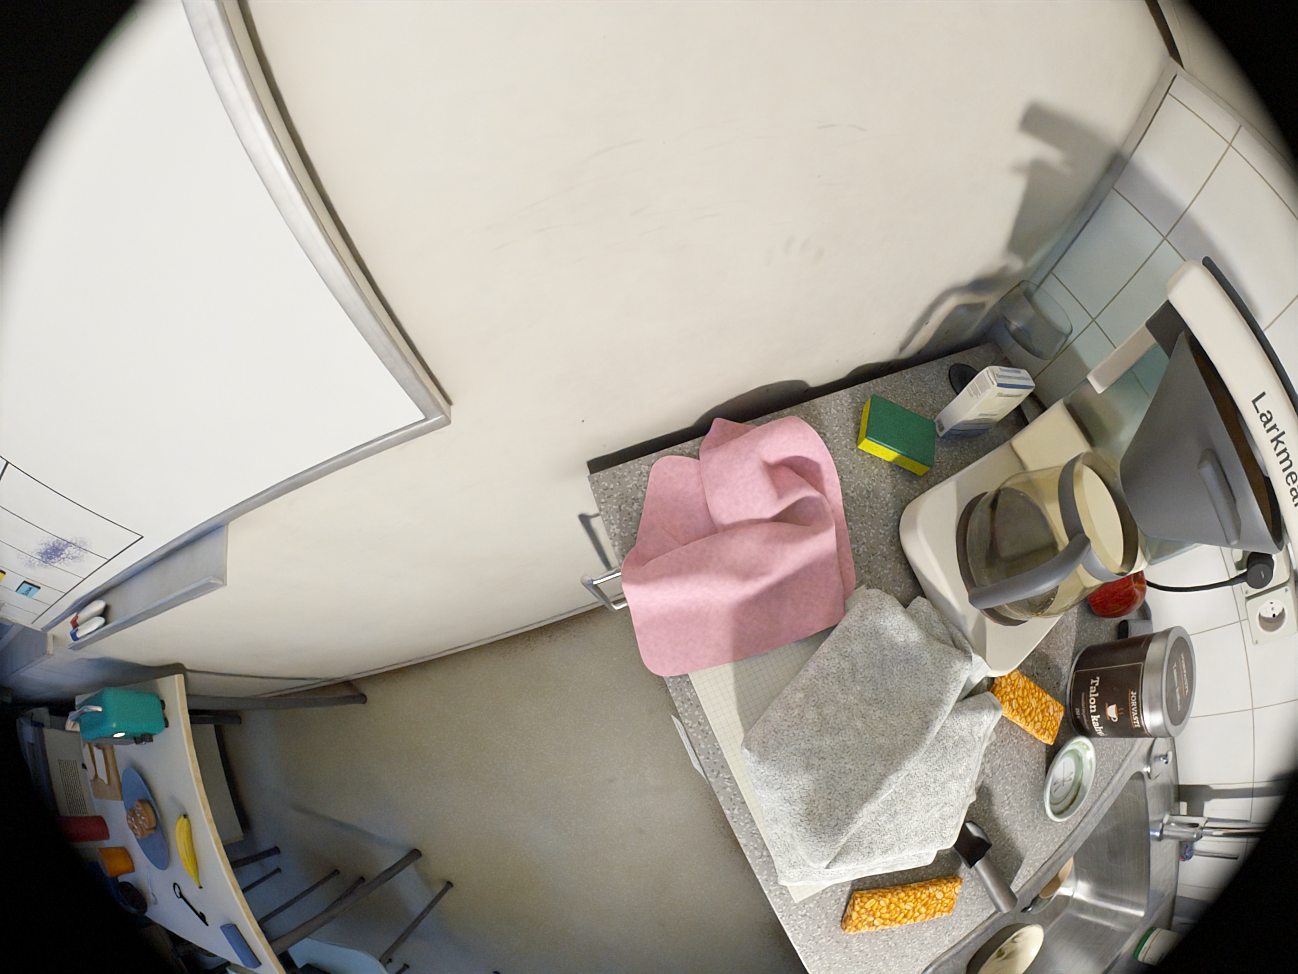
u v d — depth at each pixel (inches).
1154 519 4.75
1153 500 4.69
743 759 9.49
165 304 2.84
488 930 25.04
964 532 11.37
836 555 12.29
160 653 12.01
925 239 9.69
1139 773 6.97
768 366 13.32
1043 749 8.95
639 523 13.13
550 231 6.26
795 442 13.23
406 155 3.96
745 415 16.04
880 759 7.88
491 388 9.18
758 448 12.71
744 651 11.23
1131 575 9.39
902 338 15.17
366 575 15.18
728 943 25.85
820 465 13.54
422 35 2.55
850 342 13.88
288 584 12.75
